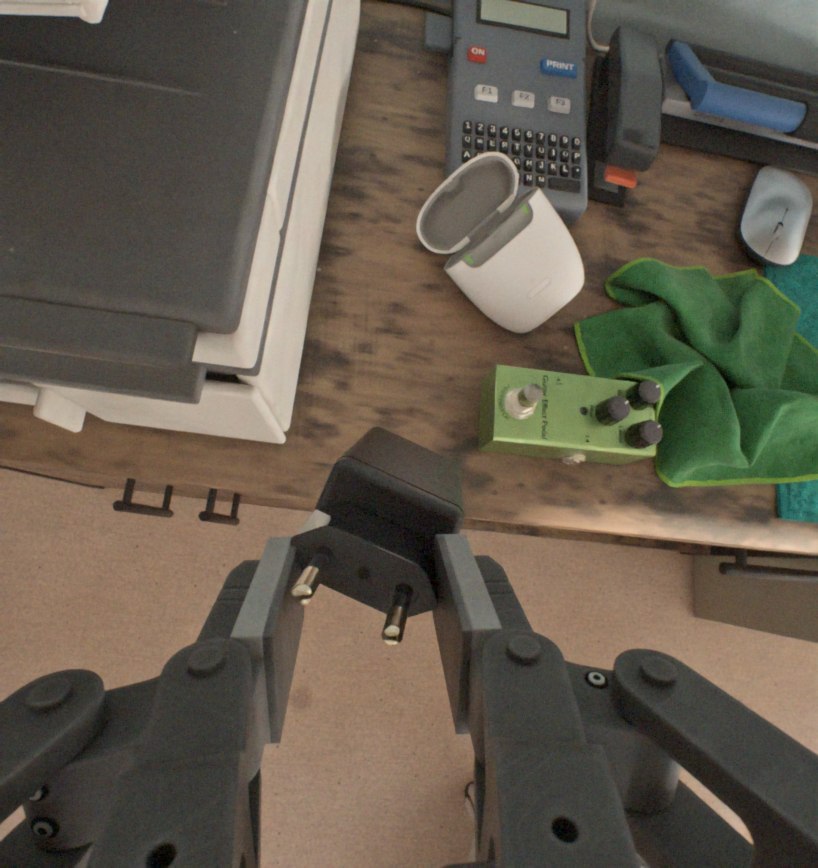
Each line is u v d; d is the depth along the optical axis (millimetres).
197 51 186
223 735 60
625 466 380
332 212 390
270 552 104
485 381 360
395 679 1013
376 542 108
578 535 1009
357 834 945
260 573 96
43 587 958
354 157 403
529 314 355
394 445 159
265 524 1041
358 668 1008
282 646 88
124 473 329
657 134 376
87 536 988
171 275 166
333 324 371
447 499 128
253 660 79
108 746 63
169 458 335
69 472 669
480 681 76
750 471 391
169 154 175
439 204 375
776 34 459
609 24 471
